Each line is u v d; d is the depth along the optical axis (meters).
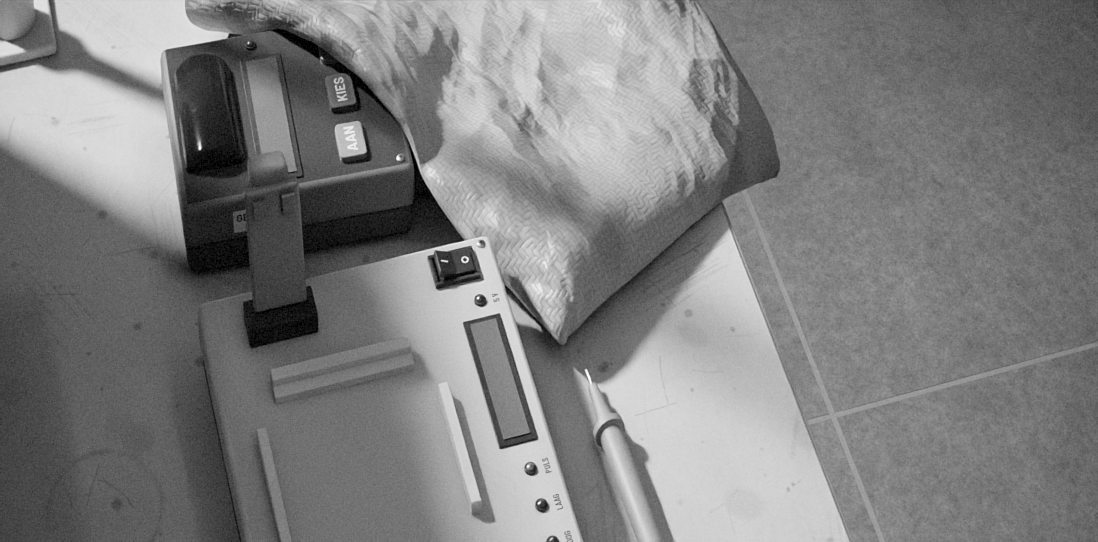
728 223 1.289
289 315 1.169
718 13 2.588
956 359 2.317
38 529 1.152
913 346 2.324
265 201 1.142
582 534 1.164
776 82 2.530
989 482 2.231
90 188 1.284
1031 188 2.455
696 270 1.267
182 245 1.263
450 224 1.279
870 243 2.401
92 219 1.271
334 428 1.143
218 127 1.254
